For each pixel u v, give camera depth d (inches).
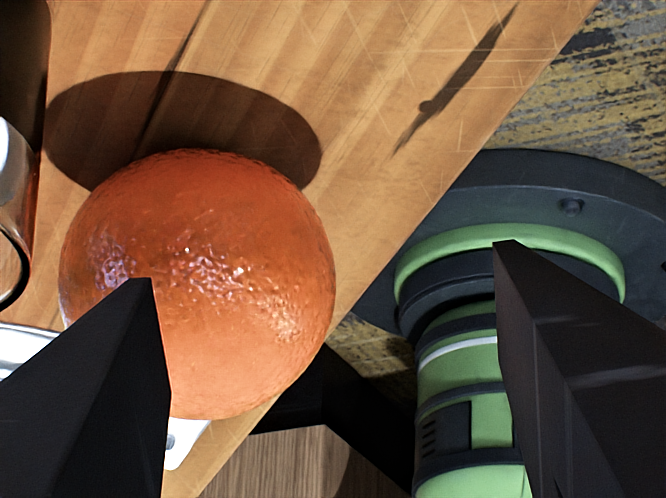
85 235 19.96
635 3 68.42
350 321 93.39
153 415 5.03
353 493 94.64
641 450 3.90
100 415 4.46
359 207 22.30
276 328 19.71
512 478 75.84
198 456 29.77
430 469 77.65
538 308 4.61
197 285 19.34
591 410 4.09
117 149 21.32
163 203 19.63
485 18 18.73
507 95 19.98
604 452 3.91
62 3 18.79
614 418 4.05
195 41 19.30
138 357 4.88
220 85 20.03
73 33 19.26
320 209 22.38
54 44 19.45
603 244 81.14
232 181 19.91
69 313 20.14
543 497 4.80
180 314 19.37
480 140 20.82
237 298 19.43
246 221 19.62
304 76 19.81
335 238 23.02
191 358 19.54
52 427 4.29
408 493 101.14
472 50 19.24
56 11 18.92
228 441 29.15
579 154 78.11
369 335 94.77
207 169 20.00
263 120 20.63
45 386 4.49
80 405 4.38
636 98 74.11
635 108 74.77
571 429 4.25
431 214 79.37
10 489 4.03
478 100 20.09
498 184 77.10
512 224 79.72
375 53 19.36
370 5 18.61
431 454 78.06
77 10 18.89
